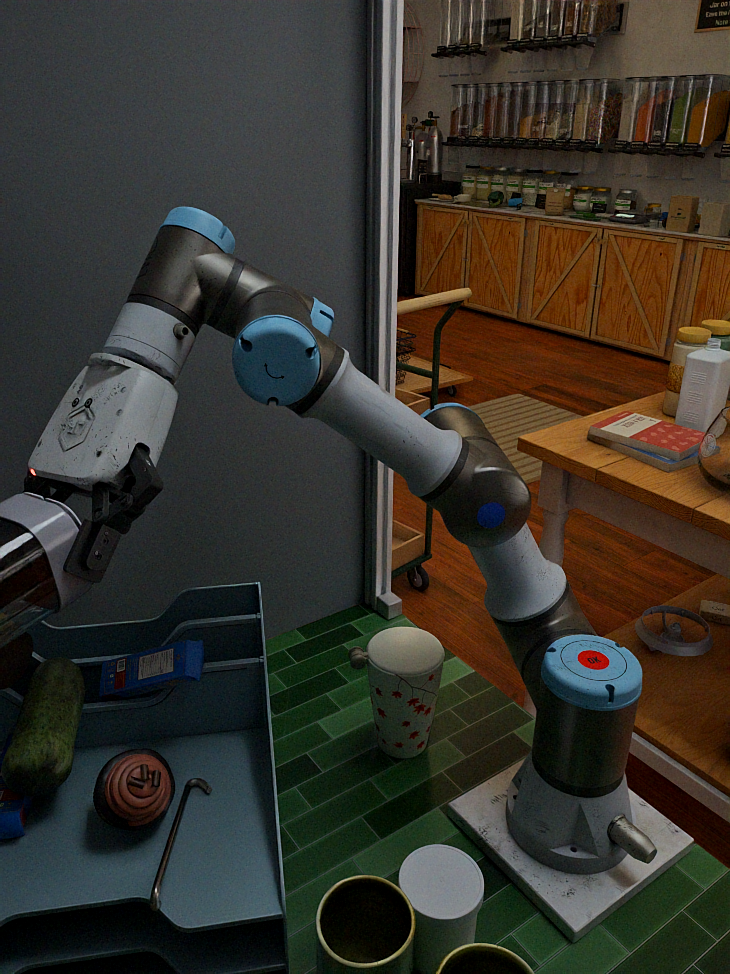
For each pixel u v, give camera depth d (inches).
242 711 30.20
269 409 38.89
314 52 33.80
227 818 26.75
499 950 23.82
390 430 24.01
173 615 31.94
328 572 45.07
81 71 29.01
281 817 33.02
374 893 26.22
